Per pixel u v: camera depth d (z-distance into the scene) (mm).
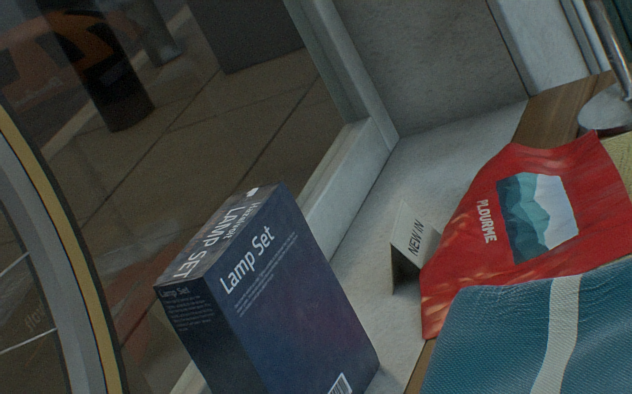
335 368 1190
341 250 1518
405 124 1726
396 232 1358
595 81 1606
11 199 943
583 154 1424
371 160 1649
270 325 1128
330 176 1560
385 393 1203
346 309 1221
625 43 2090
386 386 1212
